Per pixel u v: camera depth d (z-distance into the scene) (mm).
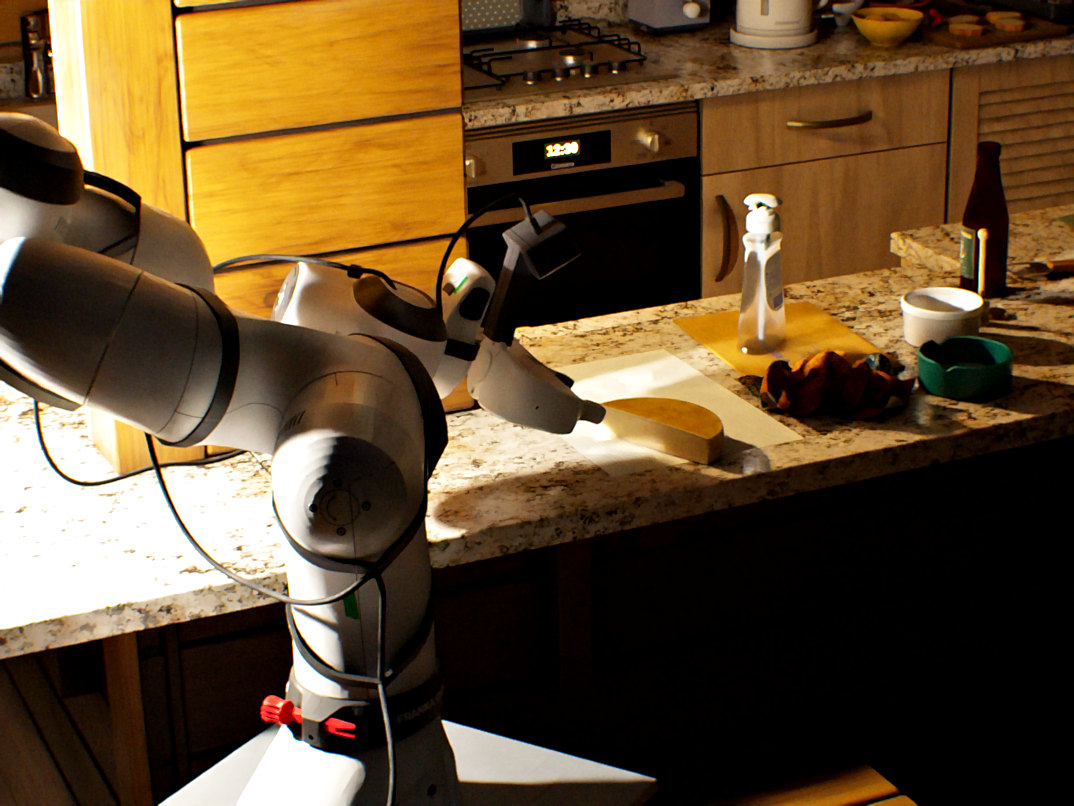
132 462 2161
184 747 2285
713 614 2511
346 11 2104
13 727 3067
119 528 2044
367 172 2167
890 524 2576
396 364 1724
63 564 1973
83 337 1616
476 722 2425
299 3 2084
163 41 2040
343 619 1691
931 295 2500
